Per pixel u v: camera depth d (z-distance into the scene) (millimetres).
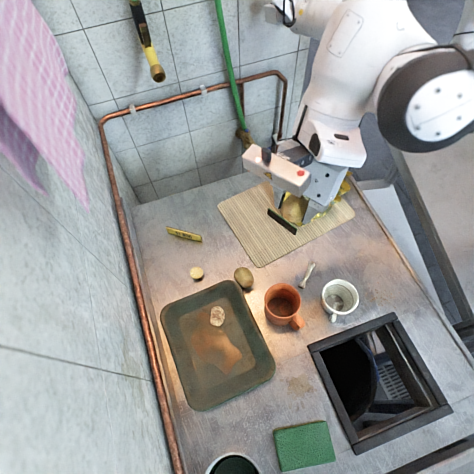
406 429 648
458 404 675
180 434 627
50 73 338
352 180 933
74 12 744
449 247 856
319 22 669
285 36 973
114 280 621
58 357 331
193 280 819
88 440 335
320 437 627
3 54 235
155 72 778
